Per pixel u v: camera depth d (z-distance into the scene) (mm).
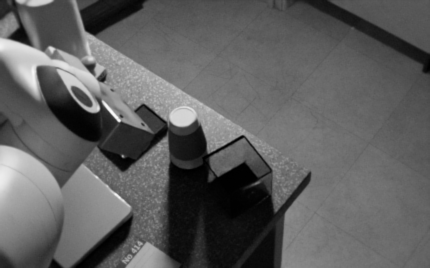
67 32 1156
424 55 2348
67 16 1133
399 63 2334
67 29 1151
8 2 1254
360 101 2251
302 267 1936
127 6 2460
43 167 547
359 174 2097
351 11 2337
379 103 2243
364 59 2351
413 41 2233
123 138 904
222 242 1055
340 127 2198
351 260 1939
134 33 2476
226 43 2424
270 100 2273
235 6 2524
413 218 2000
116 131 886
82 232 1055
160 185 1118
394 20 2225
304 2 2518
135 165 1142
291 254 1961
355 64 2340
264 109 2254
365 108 2235
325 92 2280
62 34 1151
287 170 1121
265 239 1350
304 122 2217
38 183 513
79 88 766
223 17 2496
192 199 1101
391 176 2086
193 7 2533
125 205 1078
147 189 1115
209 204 1094
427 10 2093
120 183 1124
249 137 1161
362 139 2168
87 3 2580
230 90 2305
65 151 727
